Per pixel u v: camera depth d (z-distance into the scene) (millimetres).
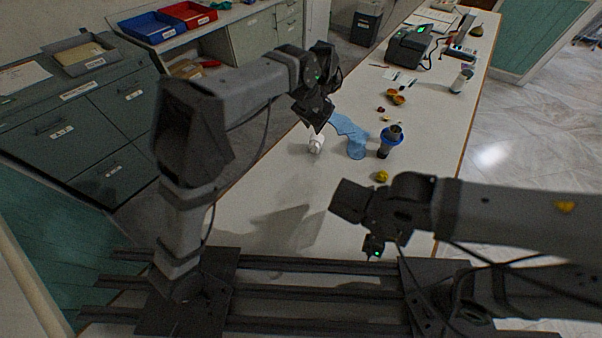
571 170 1886
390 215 283
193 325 432
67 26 1236
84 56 1147
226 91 250
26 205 778
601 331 1192
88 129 1174
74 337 442
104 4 1319
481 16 1613
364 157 754
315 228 596
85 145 1198
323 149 772
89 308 450
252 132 2090
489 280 330
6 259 507
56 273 589
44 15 1147
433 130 844
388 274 503
